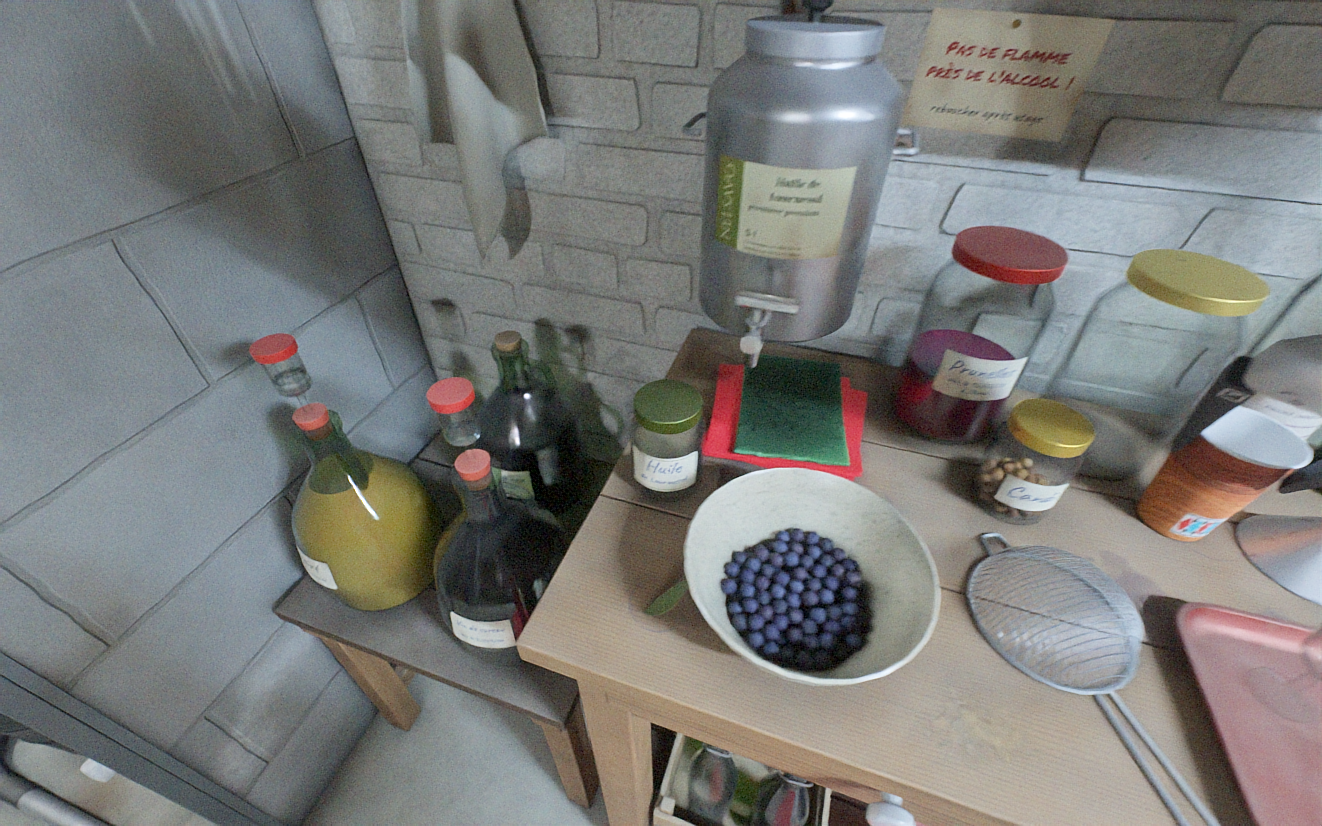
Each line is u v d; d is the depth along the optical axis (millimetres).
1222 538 537
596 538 536
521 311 939
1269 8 461
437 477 1038
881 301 722
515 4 646
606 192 755
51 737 618
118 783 1077
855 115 417
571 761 884
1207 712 419
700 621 473
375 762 1104
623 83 658
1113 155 551
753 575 476
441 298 982
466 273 925
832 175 442
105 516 626
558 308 902
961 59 540
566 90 684
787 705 422
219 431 728
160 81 588
